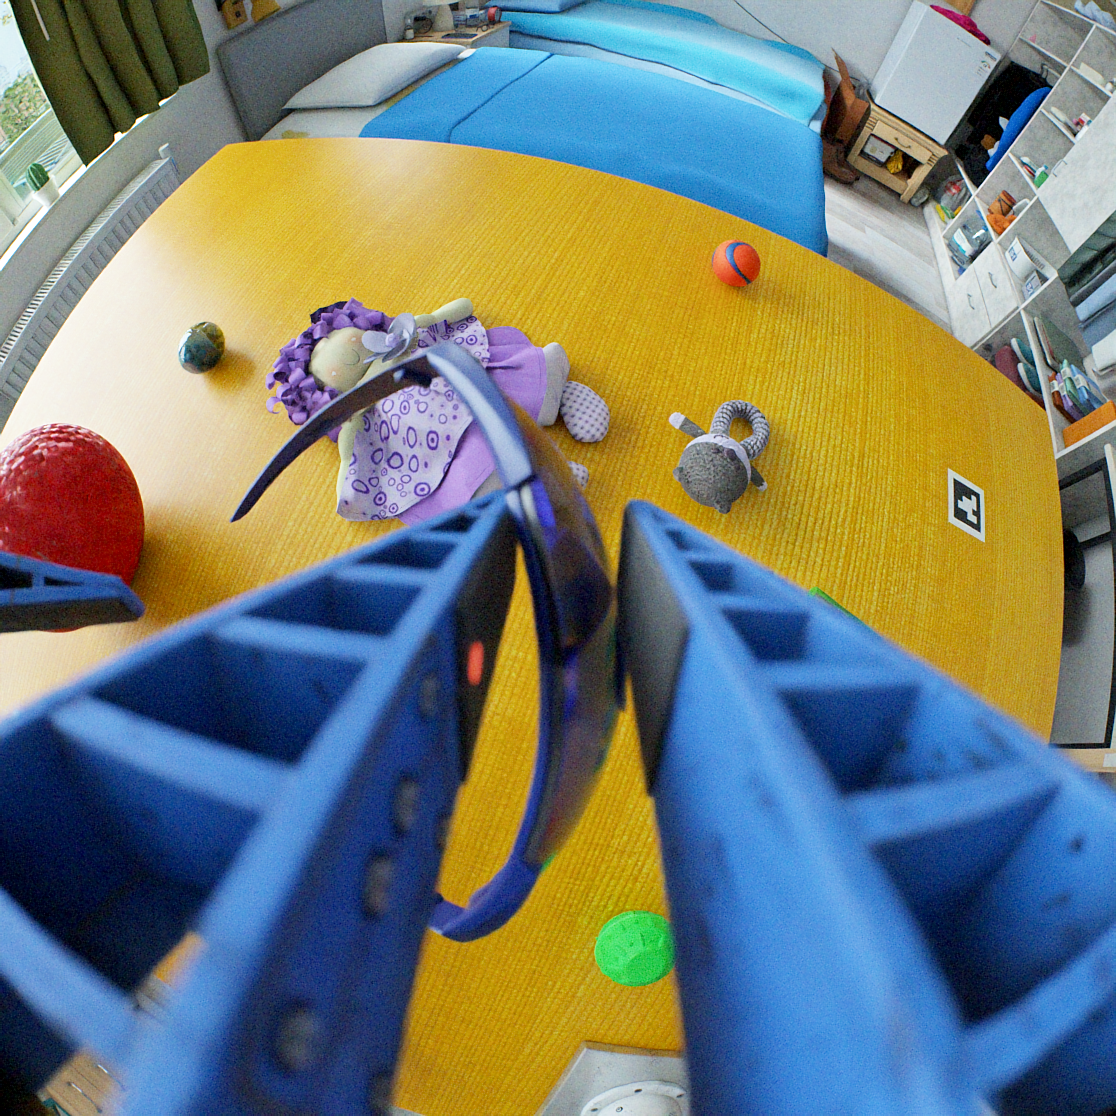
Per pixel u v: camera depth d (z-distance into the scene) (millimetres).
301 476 460
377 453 461
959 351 592
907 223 1968
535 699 424
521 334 510
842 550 480
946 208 1841
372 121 1042
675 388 513
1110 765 365
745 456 428
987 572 491
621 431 495
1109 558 985
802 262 596
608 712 93
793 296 572
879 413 533
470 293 531
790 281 580
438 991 340
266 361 493
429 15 1279
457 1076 306
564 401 472
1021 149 1025
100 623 77
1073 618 1119
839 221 1855
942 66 1041
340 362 426
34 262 578
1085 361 1142
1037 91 687
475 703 56
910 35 993
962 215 1632
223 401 477
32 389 468
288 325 508
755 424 492
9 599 53
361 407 129
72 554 278
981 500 518
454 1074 306
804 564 473
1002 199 1302
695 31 1536
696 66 1511
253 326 506
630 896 381
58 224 590
